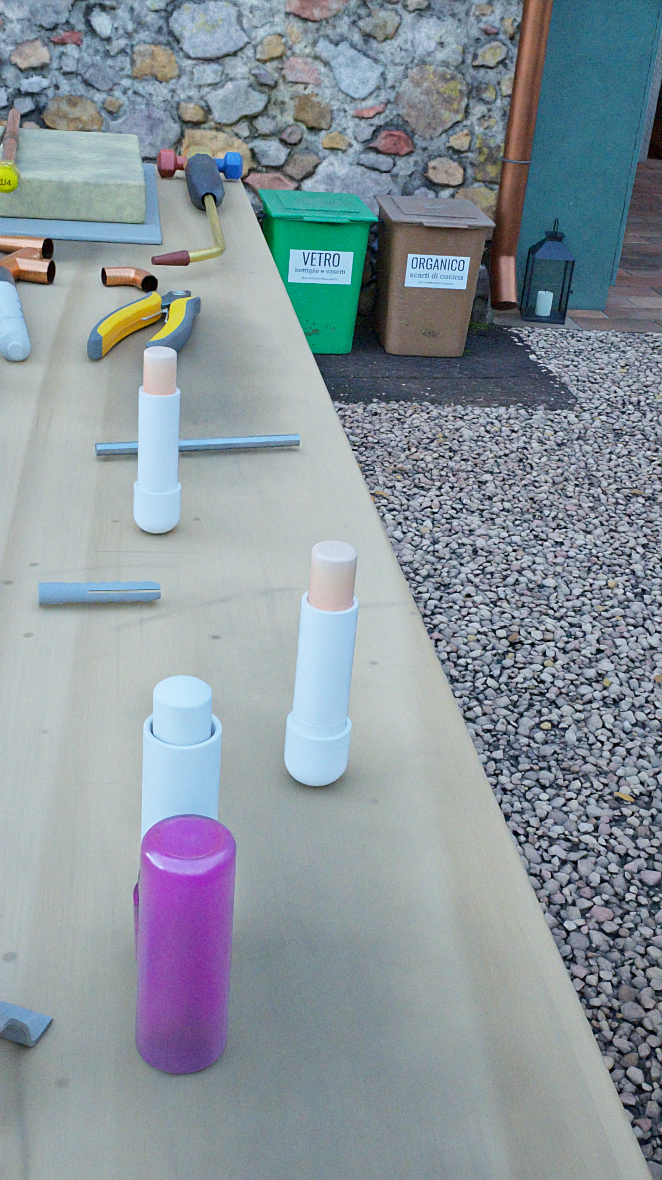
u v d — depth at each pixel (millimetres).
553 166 4051
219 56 3584
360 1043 275
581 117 3994
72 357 673
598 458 3060
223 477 545
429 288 3565
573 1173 250
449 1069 270
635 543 2629
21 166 947
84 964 289
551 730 1998
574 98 3966
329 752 345
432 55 3660
